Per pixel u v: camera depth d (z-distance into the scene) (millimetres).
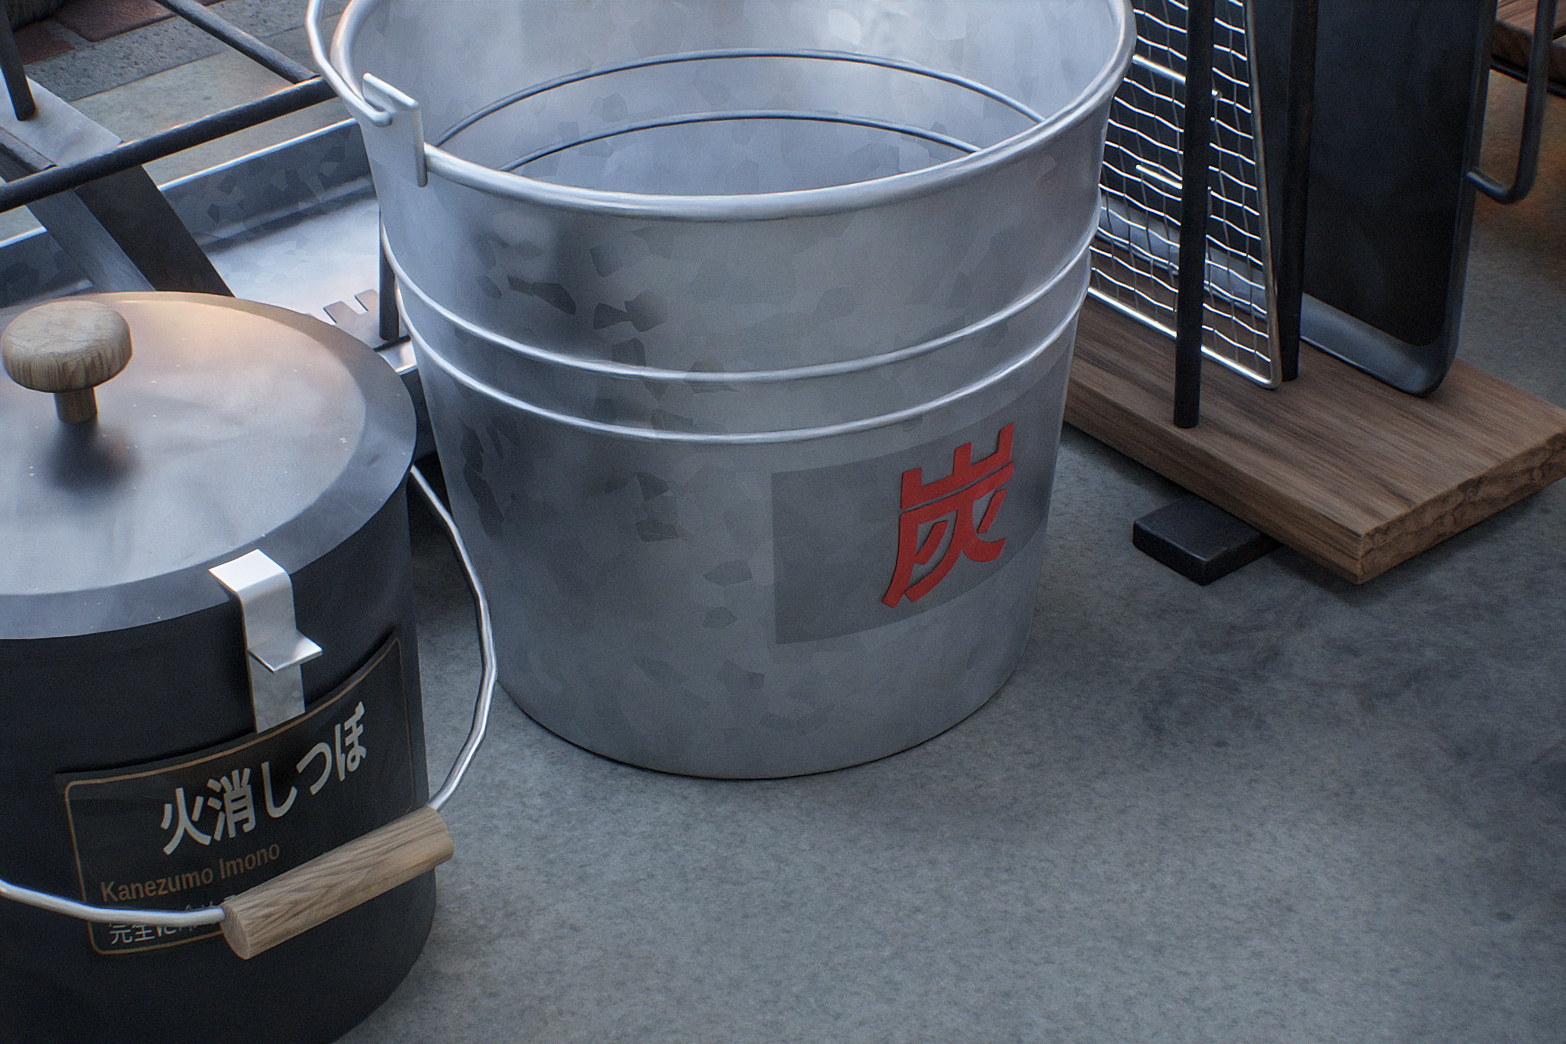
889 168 1314
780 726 1196
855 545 1153
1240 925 1139
